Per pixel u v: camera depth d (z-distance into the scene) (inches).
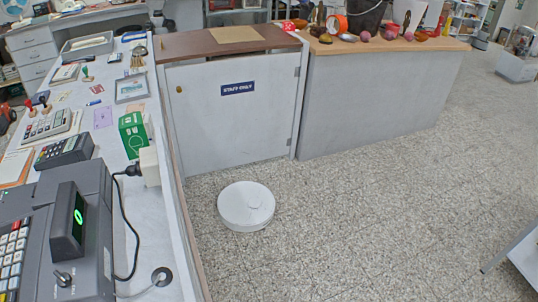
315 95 67.56
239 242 60.98
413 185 75.24
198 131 64.63
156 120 33.31
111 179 24.87
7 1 79.78
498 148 90.49
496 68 153.34
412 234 62.52
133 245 20.35
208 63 54.82
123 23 123.40
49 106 34.88
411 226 64.36
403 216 66.81
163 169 20.88
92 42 53.45
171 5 104.33
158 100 36.97
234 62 56.74
